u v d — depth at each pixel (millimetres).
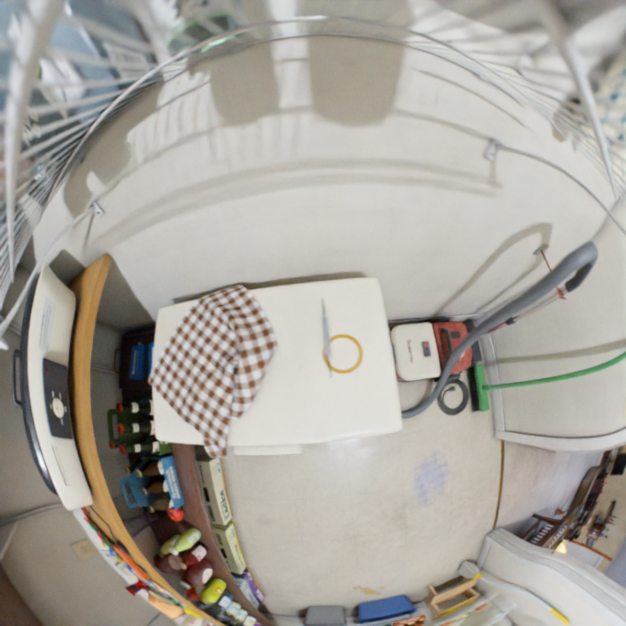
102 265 277
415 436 1033
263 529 897
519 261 527
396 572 798
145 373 687
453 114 142
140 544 346
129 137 79
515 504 866
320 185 294
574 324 480
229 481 968
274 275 556
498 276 643
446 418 1052
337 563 837
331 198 325
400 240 456
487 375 1105
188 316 452
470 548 803
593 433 282
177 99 69
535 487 879
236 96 116
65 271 227
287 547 868
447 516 901
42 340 101
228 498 935
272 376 422
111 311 532
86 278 268
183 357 429
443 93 106
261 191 289
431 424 1046
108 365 618
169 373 419
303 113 166
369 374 423
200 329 445
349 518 924
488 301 912
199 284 529
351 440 1033
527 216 318
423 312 1008
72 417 193
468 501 918
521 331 823
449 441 1020
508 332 922
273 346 428
